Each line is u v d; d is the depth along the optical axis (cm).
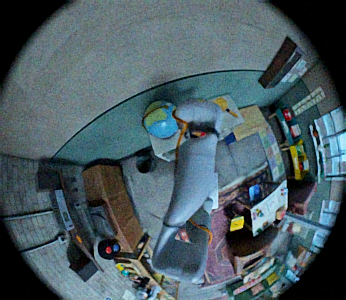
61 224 45.7
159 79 51.1
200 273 8.7
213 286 102.2
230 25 17.0
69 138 60.1
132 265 82.2
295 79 46.3
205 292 97.2
